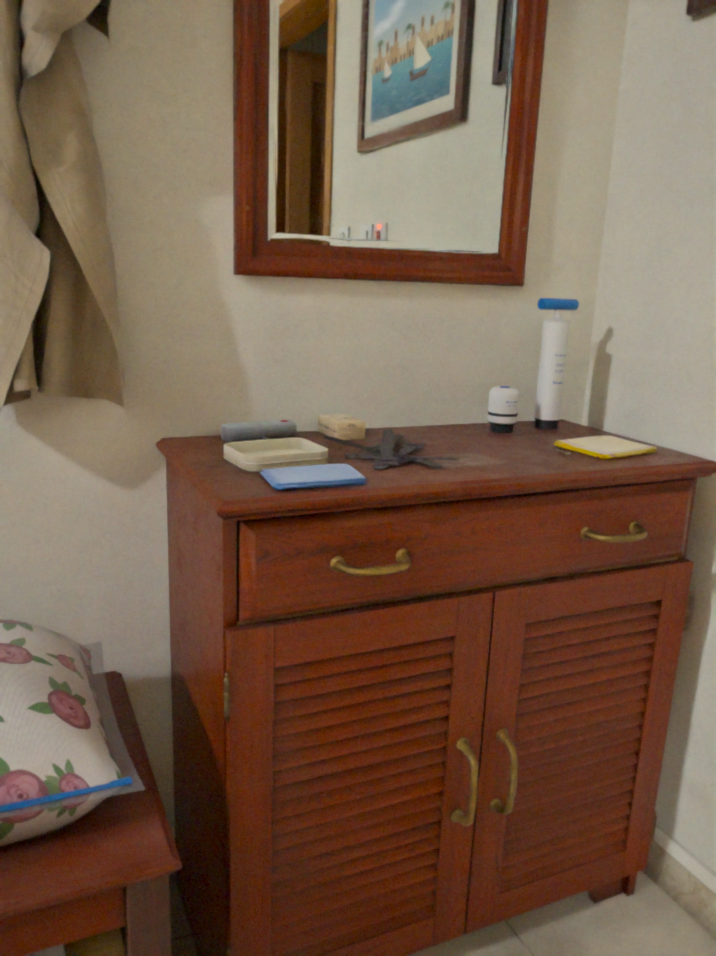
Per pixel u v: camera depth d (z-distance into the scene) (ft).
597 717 4.270
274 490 3.209
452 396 4.904
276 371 4.381
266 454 3.788
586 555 3.921
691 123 4.386
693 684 4.656
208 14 3.793
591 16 4.660
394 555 3.439
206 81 3.862
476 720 3.884
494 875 4.215
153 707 4.570
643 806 4.608
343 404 4.603
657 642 4.305
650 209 4.702
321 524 3.259
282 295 4.288
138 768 3.498
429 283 4.644
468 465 3.787
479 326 4.861
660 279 4.669
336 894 3.821
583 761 4.307
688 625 4.659
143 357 4.060
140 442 4.161
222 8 3.812
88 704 3.268
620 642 4.205
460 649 3.728
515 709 3.977
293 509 3.144
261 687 3.321
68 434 3.998
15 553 4.033
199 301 4.109
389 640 3.541
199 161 3.940
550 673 4.034
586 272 5.100
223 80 3.894
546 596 3.877
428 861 3.997
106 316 3.663
